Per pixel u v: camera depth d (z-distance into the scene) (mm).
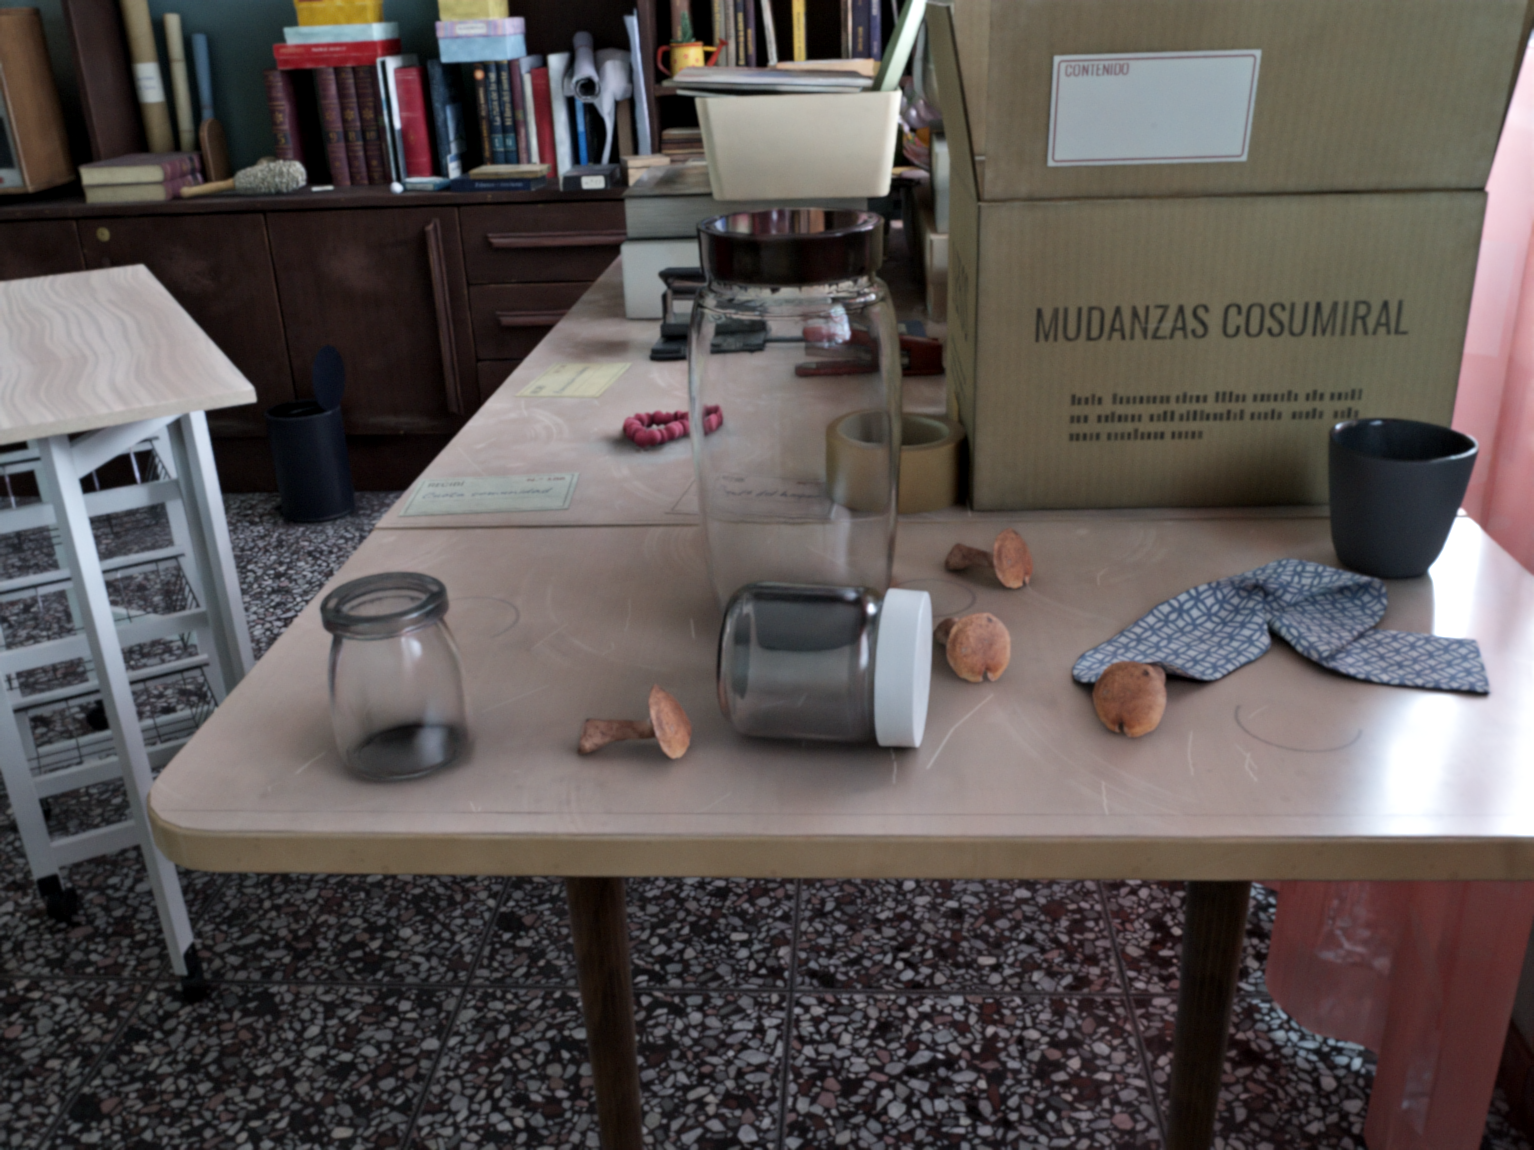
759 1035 1584
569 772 695
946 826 639
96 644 1464
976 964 1684
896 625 666
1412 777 661
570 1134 1455
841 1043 1567
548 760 707
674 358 1458
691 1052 1562
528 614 873
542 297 3151
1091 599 862
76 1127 1485
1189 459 985
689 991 1658
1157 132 890
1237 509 994
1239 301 939
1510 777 657
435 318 3186
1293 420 969
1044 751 696
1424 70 863
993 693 754
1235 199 912
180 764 717
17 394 1437
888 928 1755
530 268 3126
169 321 1749
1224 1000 1233
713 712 747
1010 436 985
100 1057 1586
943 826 639
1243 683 754
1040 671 776
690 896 1833
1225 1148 1403
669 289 1480
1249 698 738
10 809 2095
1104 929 1736
